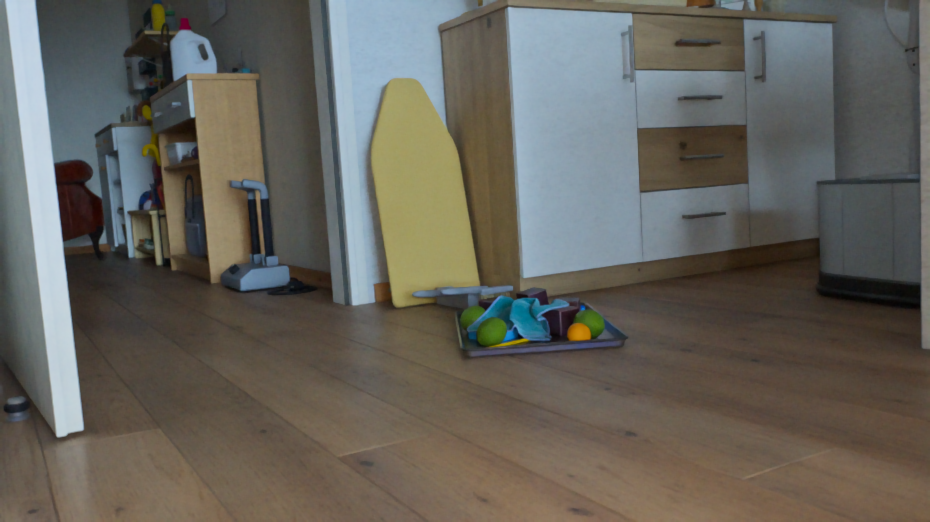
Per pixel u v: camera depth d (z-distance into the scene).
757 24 2.838
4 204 1.602
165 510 1.007
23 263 1.447
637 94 2.598
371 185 2.621
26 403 1.479
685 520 0.883
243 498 1.029
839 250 2.152
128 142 5.333
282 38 3.247
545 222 2.456
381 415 1.356
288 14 3.158
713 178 2.779
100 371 1.850
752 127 2.855
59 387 1.321
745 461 1.044
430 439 1.214
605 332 1.916
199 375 1.744
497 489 1.004
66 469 1.185
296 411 1.414
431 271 2.543
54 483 1.129
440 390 1.492
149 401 1.549
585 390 1.428
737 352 1.637
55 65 5.931
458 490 1.009
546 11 2.414
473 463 1.101
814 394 1.316
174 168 3.977
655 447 1.117
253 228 3.333
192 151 3.594
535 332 1.897
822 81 3.016
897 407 1.223
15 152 1.365
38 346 1.399
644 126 2.620
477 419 1.299
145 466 1.176
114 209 5.735
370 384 1.570
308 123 3.097
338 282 2.653
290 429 1.311
